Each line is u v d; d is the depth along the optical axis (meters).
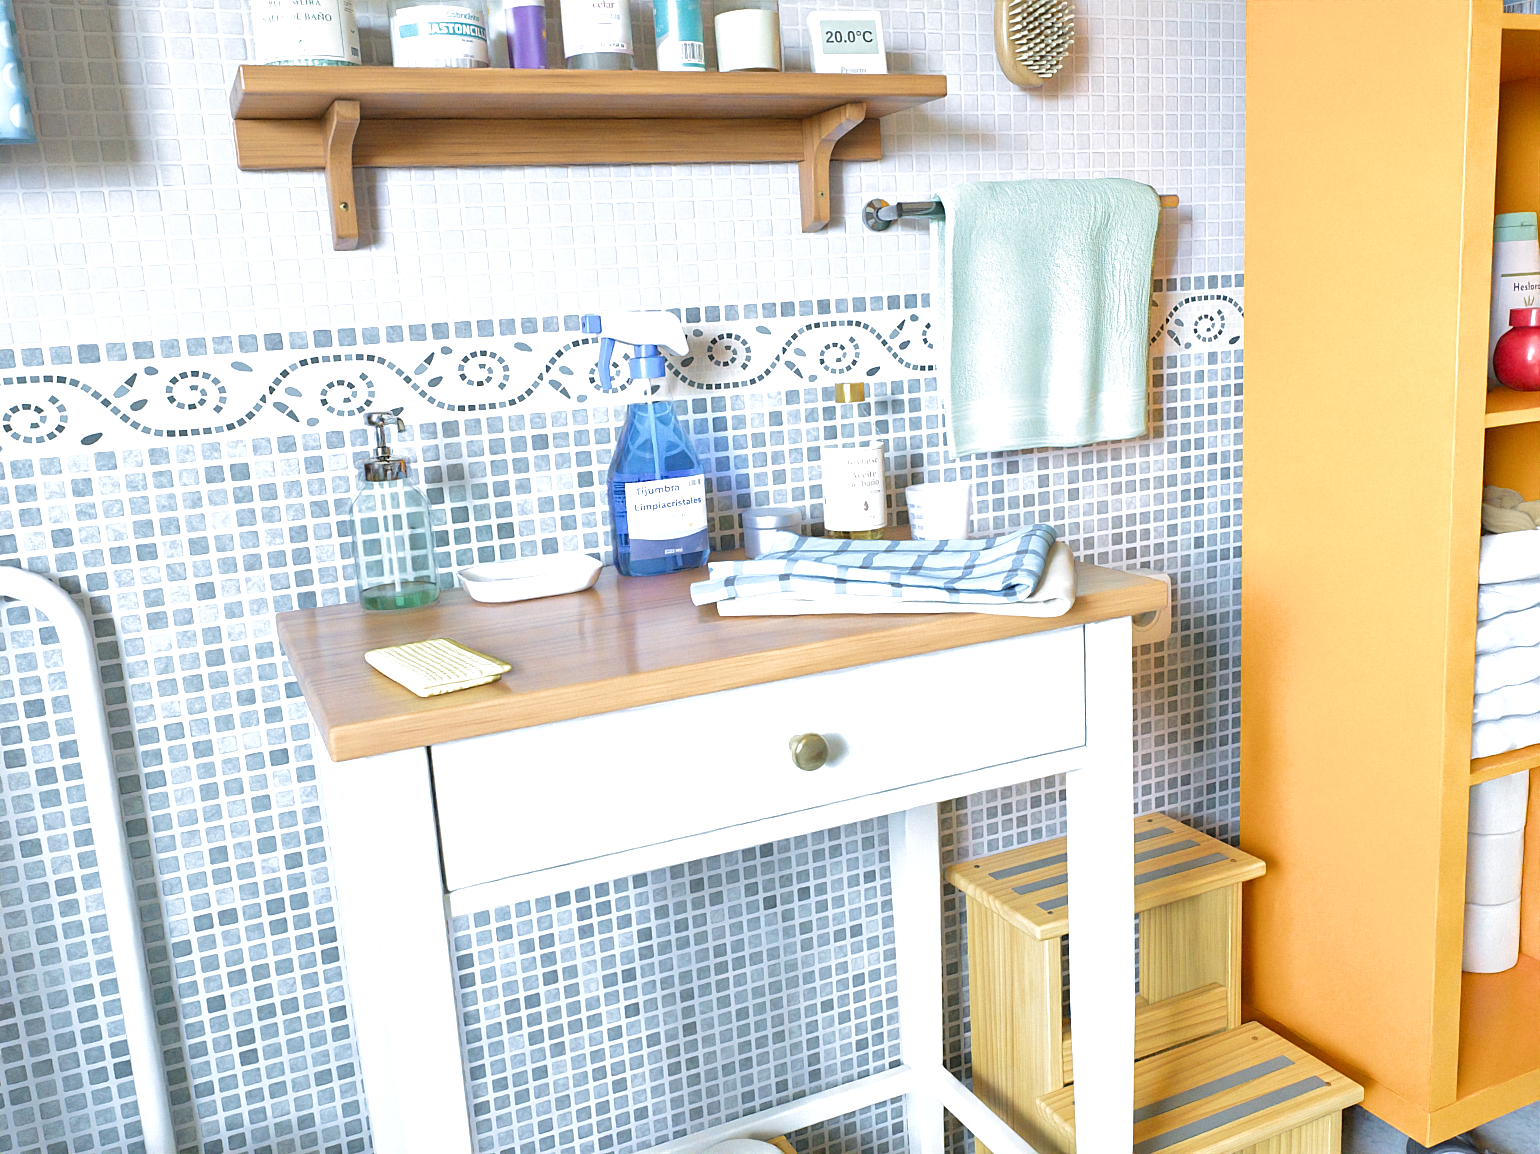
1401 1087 1.453
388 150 1.163
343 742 0.824
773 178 1.332
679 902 1.411
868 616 1.021
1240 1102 1.376
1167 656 1.641
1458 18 1.222
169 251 1.118
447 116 1.169
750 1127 1.411
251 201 1.139
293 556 1.197
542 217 1.243
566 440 1.285
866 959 1.522
